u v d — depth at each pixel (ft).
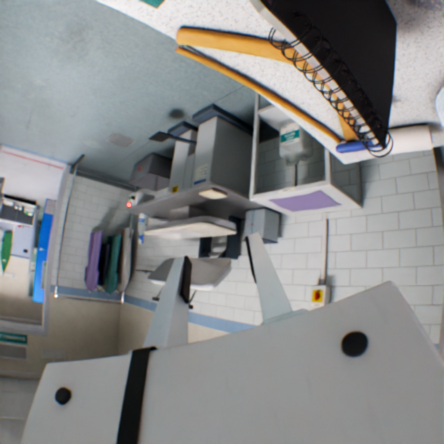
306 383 0.170
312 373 0.175
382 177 4.820
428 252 3.942
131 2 0.900
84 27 3.770
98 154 9.541
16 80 4.918
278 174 6.759
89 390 0.216
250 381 0.187
